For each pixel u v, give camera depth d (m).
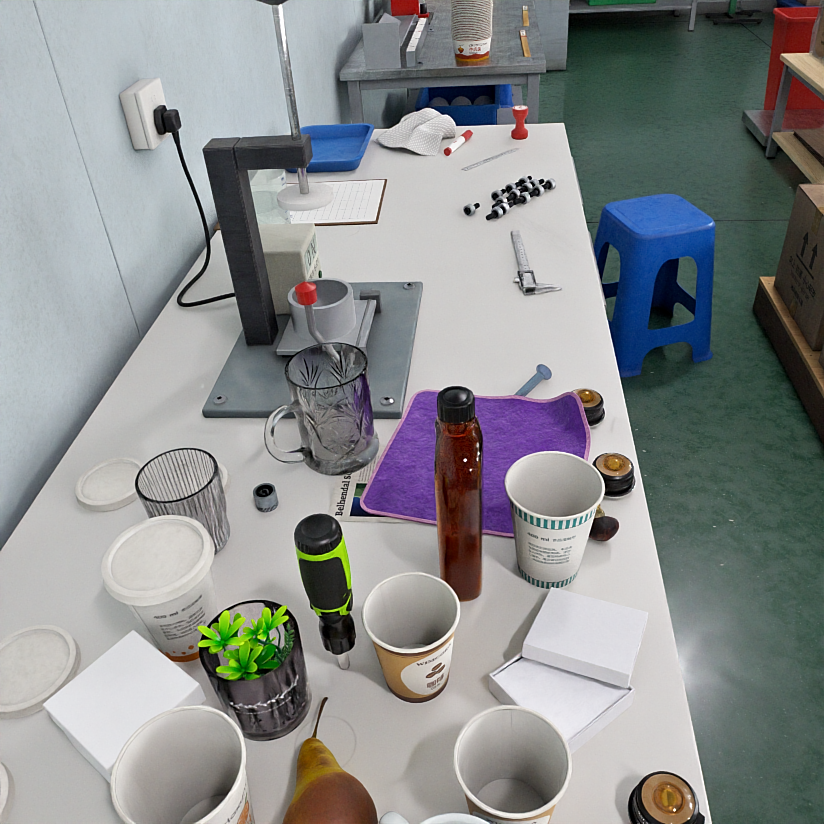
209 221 1.473
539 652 0.631
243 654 0.593
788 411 2.238
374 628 0.637
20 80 0.874
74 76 0.989
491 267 1.260
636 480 0.840
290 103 0.884
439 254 1.311
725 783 1.395
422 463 0.881
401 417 0.952
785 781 1.389
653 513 1.951
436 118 1.776
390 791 0.585
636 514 0.799
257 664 0.597
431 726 0.626
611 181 3.718
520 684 0.628
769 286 2.581
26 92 0.886
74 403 1.002
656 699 0.631
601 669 0.610
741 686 1.550
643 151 4.022
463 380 1.011
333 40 2.568
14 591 0.770
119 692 0.594
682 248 2.238
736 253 3.045
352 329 1.060
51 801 0.593
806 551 1.817
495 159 1.662
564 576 0.718
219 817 0.482
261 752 0.617
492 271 1.249
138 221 1.178
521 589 0.732
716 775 1.409
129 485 0.876
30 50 0.892
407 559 0.771
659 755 0.593
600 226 2.397
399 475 0.868
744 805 1.361
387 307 1.150
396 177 1.613
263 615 0.606
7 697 0.662
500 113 4.046
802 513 1.915
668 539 1.879
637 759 0.591
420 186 1.564
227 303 1.222
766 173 3.687
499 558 0.764
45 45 0.922
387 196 1.533
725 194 3.514
